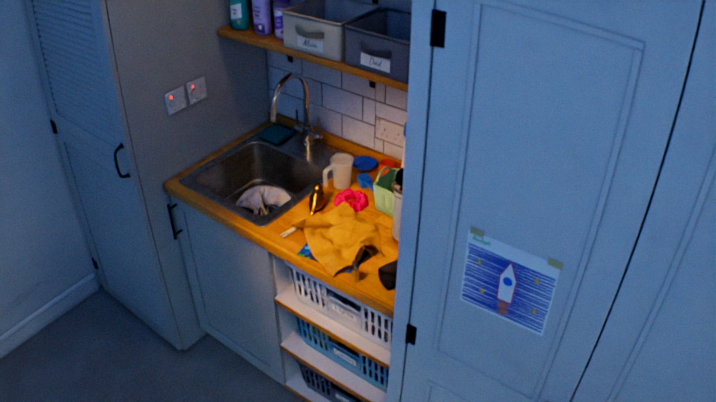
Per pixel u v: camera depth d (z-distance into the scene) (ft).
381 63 5.817
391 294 5.744
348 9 6.686
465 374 4.703
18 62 7.267
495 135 3.482
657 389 3.504
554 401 4.190
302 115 8.130
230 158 7.831
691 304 3.081
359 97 7.323
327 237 6.390
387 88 6.976
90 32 6.047
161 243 7.667
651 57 2.636
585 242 3.406
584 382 3.909
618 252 3.280
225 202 6.961
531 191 3.500
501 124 3.419
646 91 2.738
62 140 7.953
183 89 7.000
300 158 7.717
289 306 6.921
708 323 3.049
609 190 3.144
